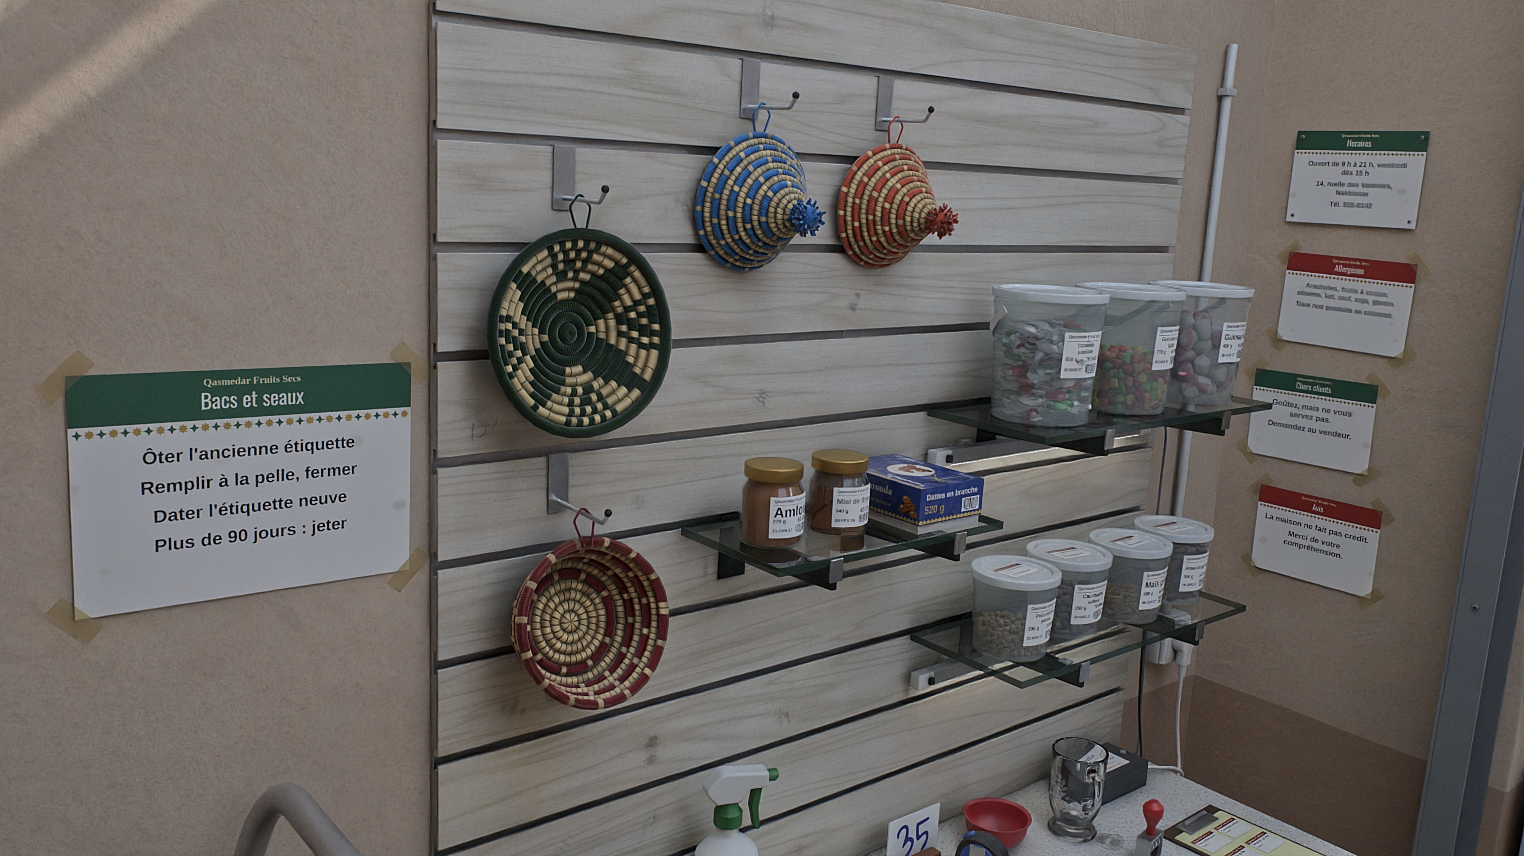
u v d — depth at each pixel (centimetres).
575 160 124.8
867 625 165.4
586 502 133.1
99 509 104.0
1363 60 195.2
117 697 107.9
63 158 98.0
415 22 113.9
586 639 131.5
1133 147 183.7
